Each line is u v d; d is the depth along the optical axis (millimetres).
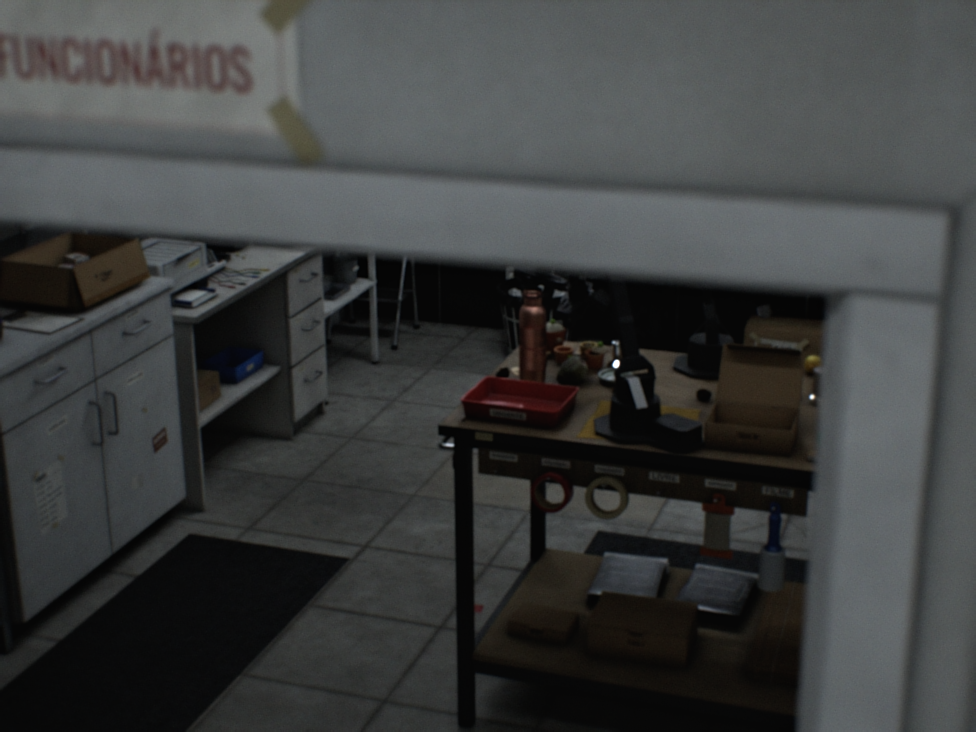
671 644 4110
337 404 6665
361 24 944
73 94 1028
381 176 958
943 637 943
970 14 826
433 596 5007
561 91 915
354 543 5380
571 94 914
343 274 6943
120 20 999
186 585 5089
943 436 904
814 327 6946
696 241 902
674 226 904
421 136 955
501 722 4305
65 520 4845
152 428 5288
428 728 4280
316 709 4378
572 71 909
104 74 1015
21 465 4595
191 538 5423
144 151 1025
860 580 935
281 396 6231
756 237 889
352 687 4487
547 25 905
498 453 3968
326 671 4573
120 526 5158
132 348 5112
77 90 1026
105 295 4994
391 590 5049
